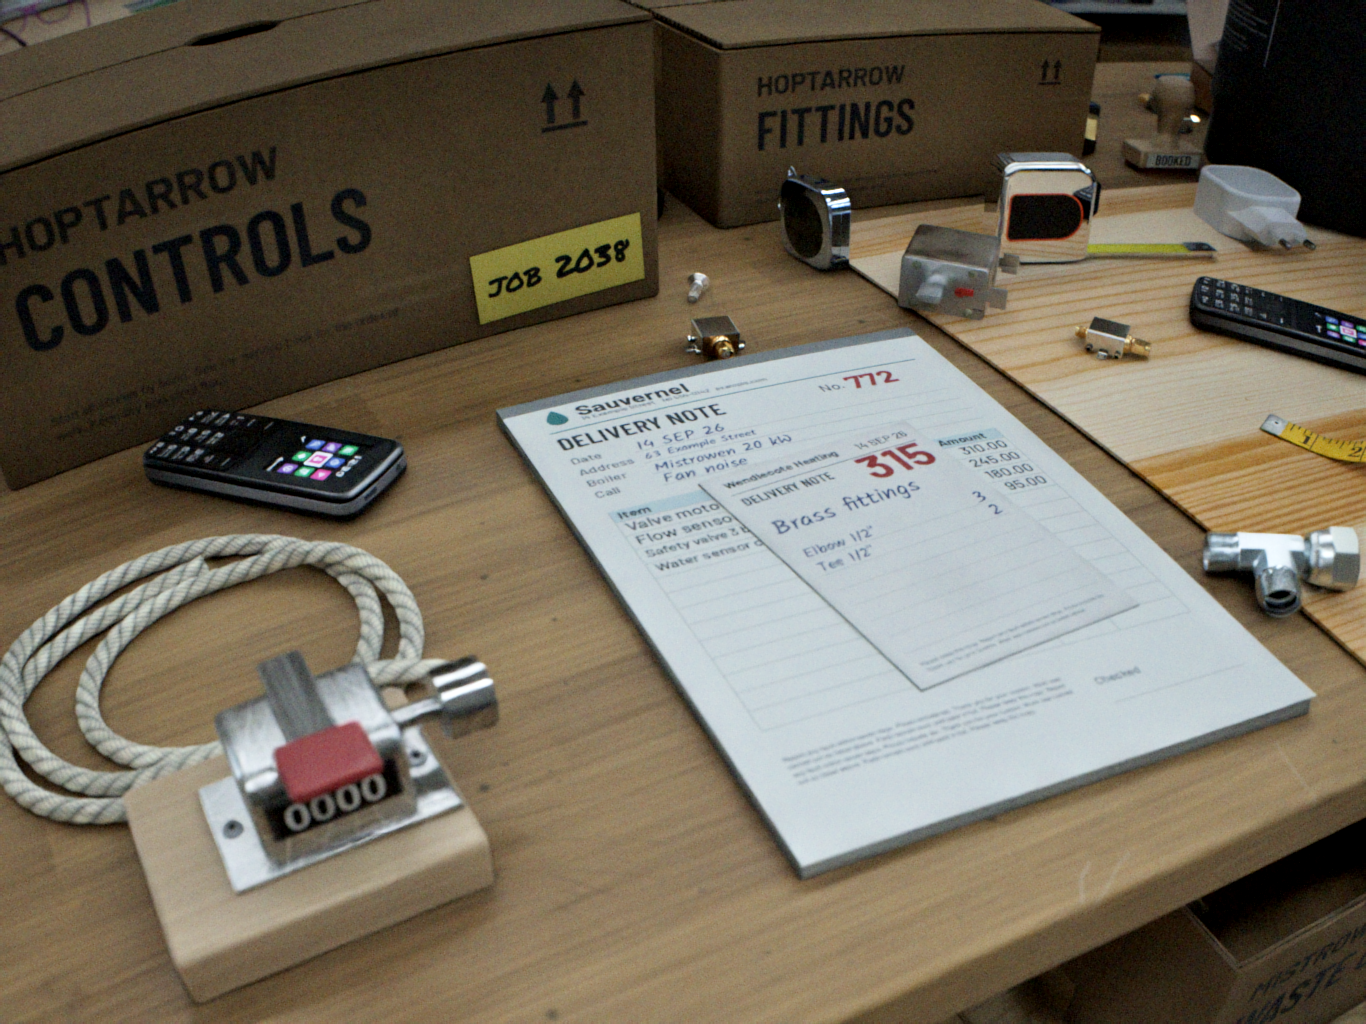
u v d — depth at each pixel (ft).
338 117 1.578
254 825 1.186
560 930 1.286
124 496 1.755
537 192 1.813
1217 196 2.249
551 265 1.925
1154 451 1.770
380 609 1.549
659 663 1.504
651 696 1.474
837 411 1.791
